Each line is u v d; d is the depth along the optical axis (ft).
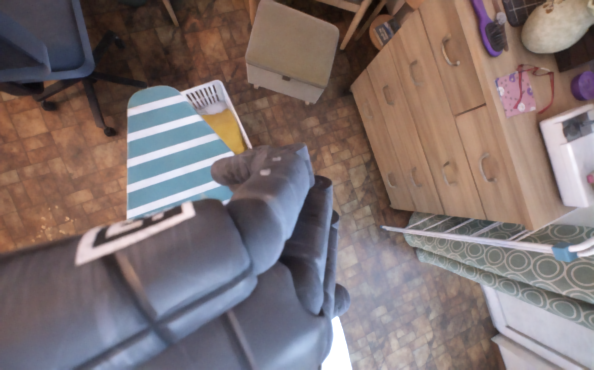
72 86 3.949
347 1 3.870
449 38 2.495
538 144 2.387
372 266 5.014
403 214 5.181
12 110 3.777
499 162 2.479
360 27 5.032
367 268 4.990
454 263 4.009
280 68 3.479
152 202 1.514
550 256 2.521
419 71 3.021
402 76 3.325
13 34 1.845
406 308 5.166
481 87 2.346
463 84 2.541
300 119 4.738
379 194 5.070
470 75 2.437
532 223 2.358
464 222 3.584
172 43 4.273
